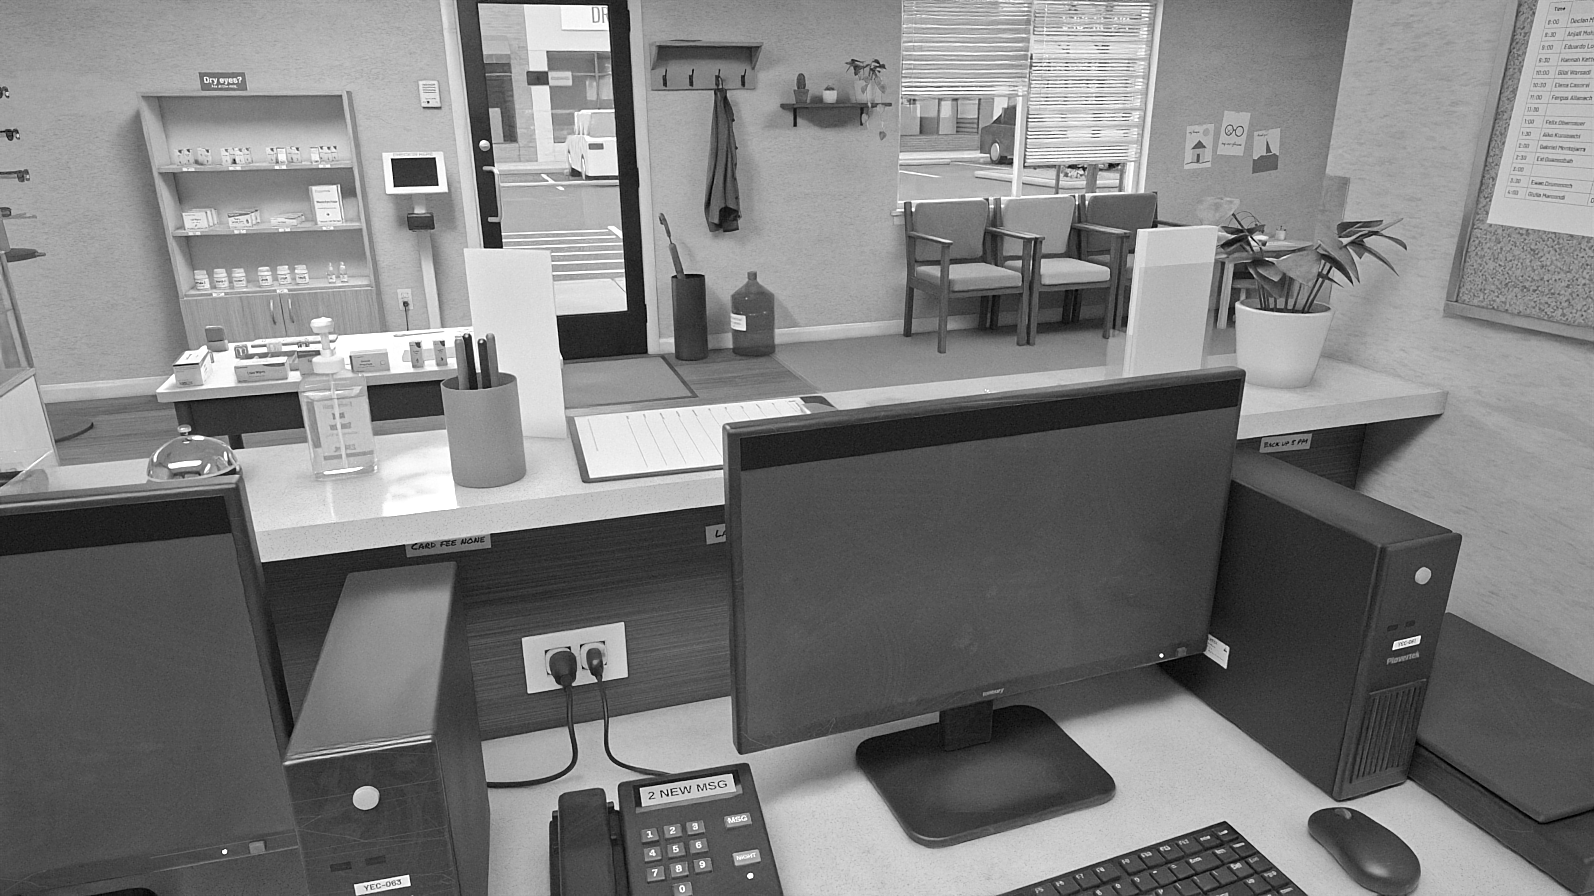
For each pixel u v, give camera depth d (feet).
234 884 3.094
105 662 2.476
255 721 2.622
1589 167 3.571
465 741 2.790
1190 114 21.972
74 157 16.085
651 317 19.714
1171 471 3.374
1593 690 3.688
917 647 3.242
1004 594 3.296
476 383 3.288
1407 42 4.237
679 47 18.278
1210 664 3.887
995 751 3.627
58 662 2.448
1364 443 4.671
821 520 2.973
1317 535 3.323
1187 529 3.481
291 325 16.868
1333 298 4.748
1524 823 3.107
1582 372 3.710
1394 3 4.275
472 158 17.869
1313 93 22.759
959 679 3.344
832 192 20.071
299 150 16.411
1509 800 3.145
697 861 2.952
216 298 16.400
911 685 3.283
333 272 17.723
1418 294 4.319
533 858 3.189
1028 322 20.274
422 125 17.460
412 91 17.248
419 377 8.816
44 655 2.434
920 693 3.306
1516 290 3.871
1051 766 3.543
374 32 16.802
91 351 17.012
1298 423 4.033
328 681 2.412
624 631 3.793
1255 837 3.250
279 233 17.273
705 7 18.256
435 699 2.336
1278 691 3.571
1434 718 3.531
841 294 20.816
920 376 18.160
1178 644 3.646
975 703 3.587
